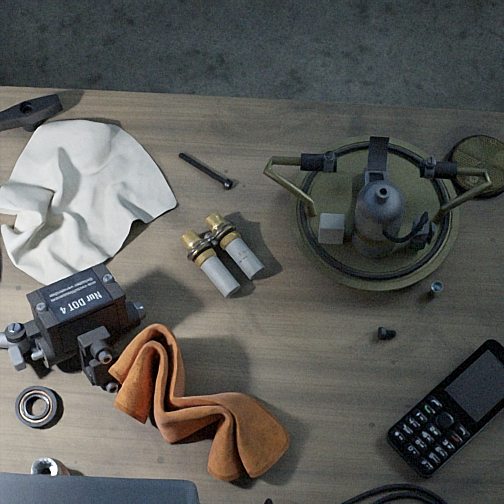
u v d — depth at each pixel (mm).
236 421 957
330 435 997
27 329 1001
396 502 975
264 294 1046
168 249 1062
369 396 1010
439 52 2197
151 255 1060
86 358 996
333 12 2231
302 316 1038
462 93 2163
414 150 1077
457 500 975
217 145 1102
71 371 1019
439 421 990
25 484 829
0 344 1010
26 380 1016
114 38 2210
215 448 966
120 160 1091
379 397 1010
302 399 1009
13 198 1047
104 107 1118
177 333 1032
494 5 2238
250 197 1082
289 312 1039
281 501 976
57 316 963
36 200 1051
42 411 1005
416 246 1025
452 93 2163
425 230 1004
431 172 1025
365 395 1010
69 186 1074
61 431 998
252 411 987
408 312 1039
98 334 979
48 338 971
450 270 1054
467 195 1019
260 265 1040
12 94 1124
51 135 1098
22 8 2237
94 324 980
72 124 1094
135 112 1116
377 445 994
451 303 1042
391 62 2189
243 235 1067
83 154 1088
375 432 998
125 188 1079
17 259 1048
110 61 2190
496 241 1065
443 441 983
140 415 974
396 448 982
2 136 1106
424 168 1025
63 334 969
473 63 2188
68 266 1054
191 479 983
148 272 1054
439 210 1032
